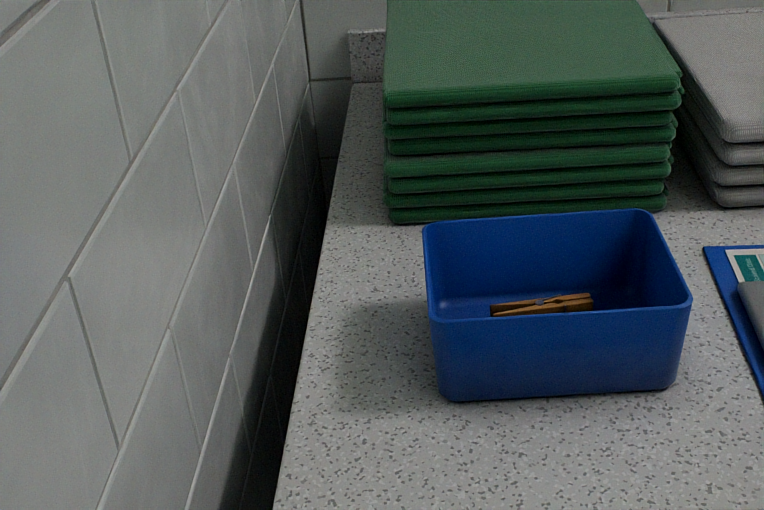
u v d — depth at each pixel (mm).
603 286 697
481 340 580
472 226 672
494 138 771
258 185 790
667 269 619
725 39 902
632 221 672
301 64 1041
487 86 744
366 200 849
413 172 776
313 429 602
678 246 752
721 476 546
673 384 615
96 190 433
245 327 723
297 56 1016
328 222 821
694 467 554
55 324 384
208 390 611
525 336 579
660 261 634
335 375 646
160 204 526
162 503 510
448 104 750
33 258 366
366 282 739
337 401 623
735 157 762
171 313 539
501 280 694
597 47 796
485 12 893
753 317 650
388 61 802
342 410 616
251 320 745
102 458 428
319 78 1096
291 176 951
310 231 1061
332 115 1119
